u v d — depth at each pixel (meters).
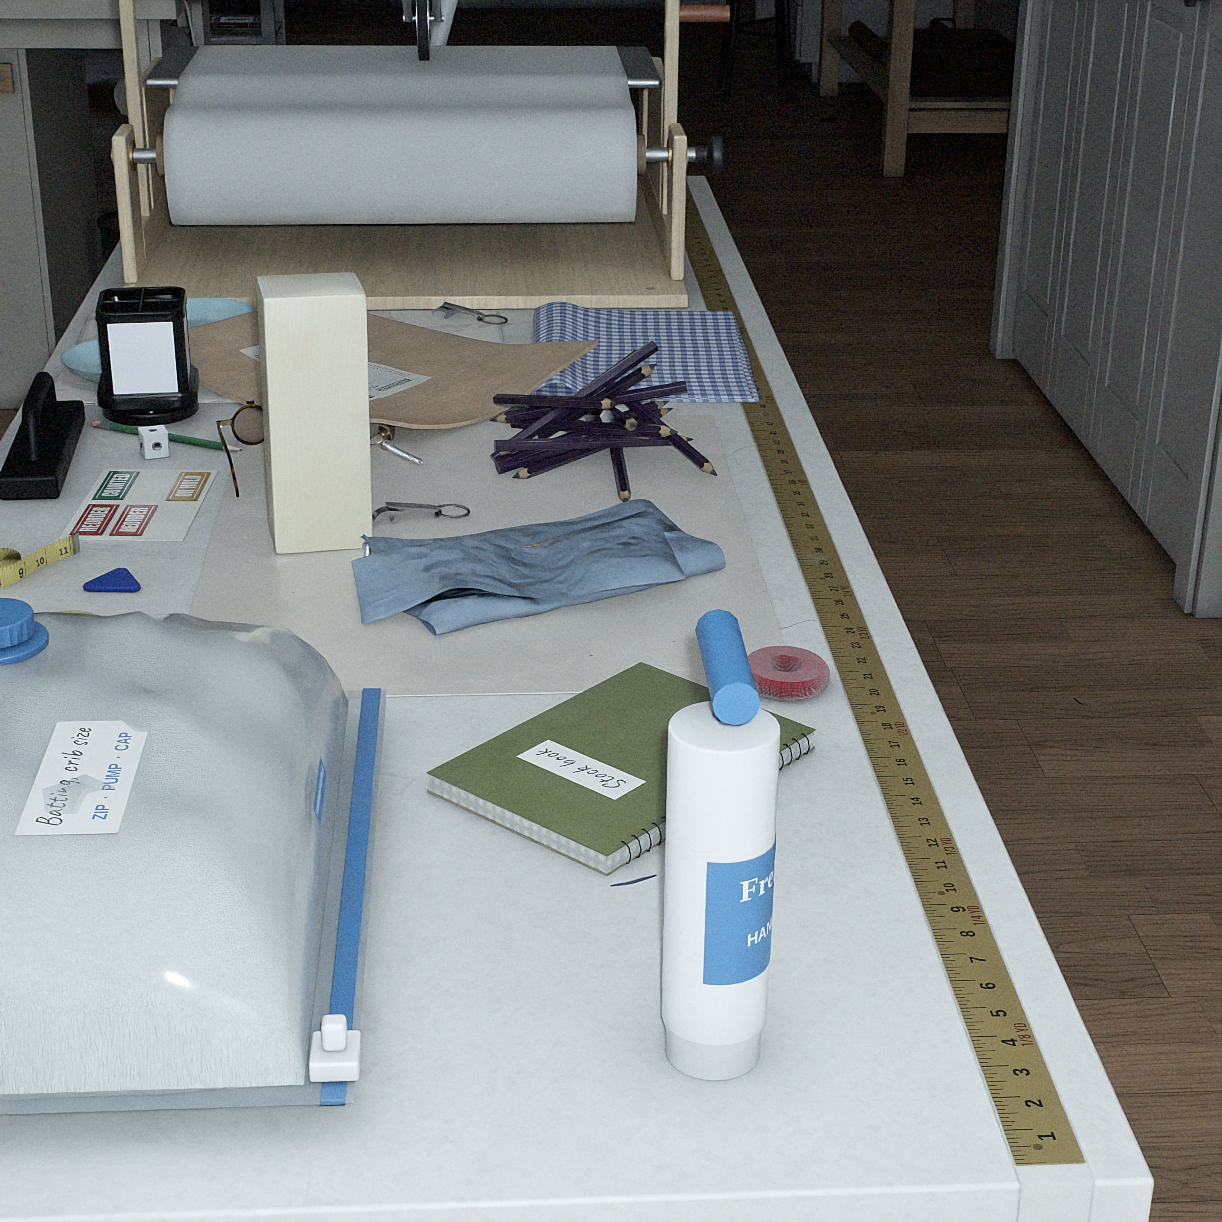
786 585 1.629
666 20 2.360
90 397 2.010
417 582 1.560
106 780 1.078
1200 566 3.718
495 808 1.287
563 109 2.306
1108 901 2.891
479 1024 1.103
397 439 1.914
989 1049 1.089
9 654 1.212
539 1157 1.007
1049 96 4.737
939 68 6.905
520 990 1.132
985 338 5.272
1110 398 4.307
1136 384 4.141
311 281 1.626
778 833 1.286
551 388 2.044
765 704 1.444
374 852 1.260
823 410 4.755
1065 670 3.549
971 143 7.380
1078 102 4.503
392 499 1.779
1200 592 3.727
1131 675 3.534
